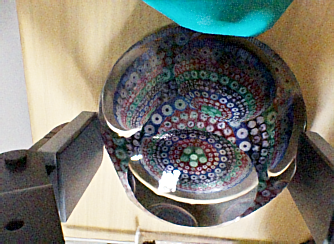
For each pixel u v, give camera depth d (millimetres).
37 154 73
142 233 161
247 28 58
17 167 66
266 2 53
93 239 160
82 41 109
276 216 140
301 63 101
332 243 77
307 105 109
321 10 92
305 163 94
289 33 97
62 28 108
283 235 145
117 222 159
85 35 108
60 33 109
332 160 83
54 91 122
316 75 103
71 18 105
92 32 107
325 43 97
